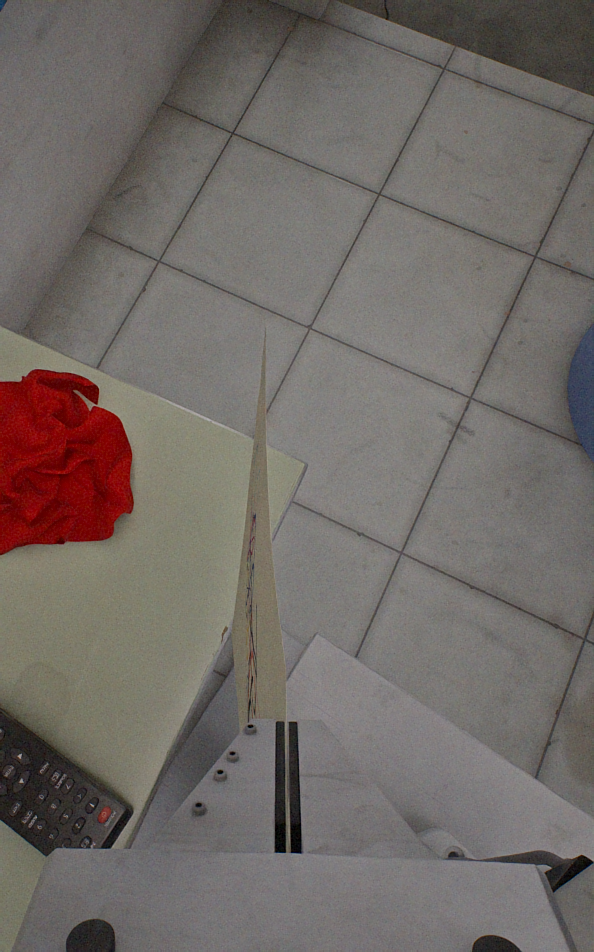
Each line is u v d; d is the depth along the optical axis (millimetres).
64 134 1335
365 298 1516
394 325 1499
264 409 341
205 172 1595
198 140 1616
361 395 1459
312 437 1436
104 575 609
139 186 1586
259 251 1545
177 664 590
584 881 346
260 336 1494
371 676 693
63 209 1442
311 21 1696
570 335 1492
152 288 1522
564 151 1604
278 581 1362
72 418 620
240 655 460
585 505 1400
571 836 658
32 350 663
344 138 1616
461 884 110
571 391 1441
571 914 332
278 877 111
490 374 1471
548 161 1598
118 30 1358
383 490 1408
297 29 1690
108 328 1499
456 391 1461
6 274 1353
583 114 1628
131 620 599
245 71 1662
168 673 588
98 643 595
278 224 1561
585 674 1319
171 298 1516
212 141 1615
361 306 1511
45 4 1141
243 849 143
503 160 1599
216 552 614
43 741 564
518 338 1491
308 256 1541
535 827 660
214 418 1447
